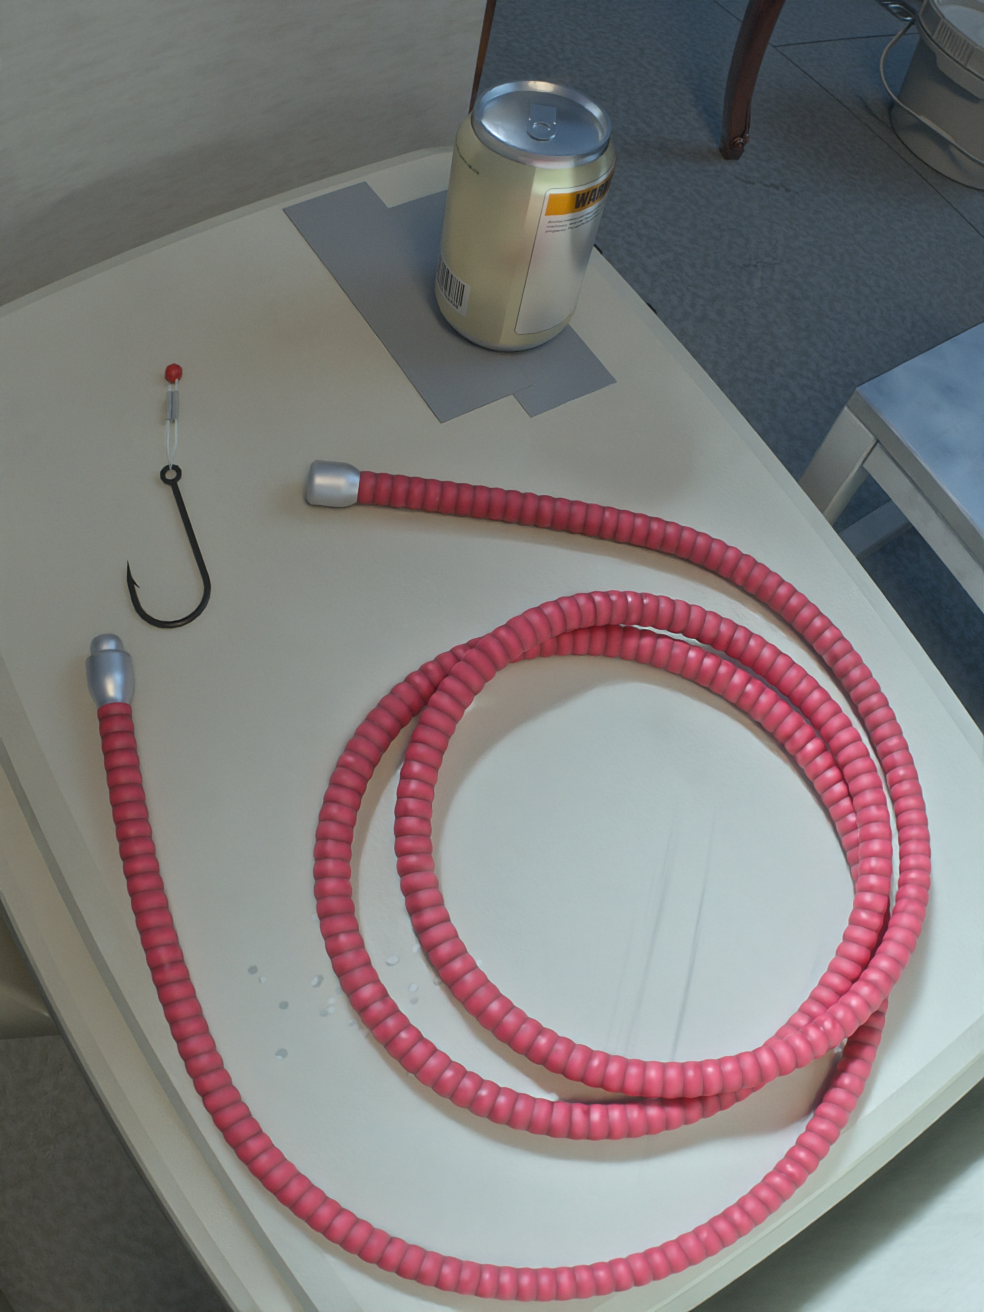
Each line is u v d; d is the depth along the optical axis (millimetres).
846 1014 362
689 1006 386
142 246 512
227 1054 358
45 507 438
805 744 421
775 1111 372
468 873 398
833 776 416
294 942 379
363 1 533
